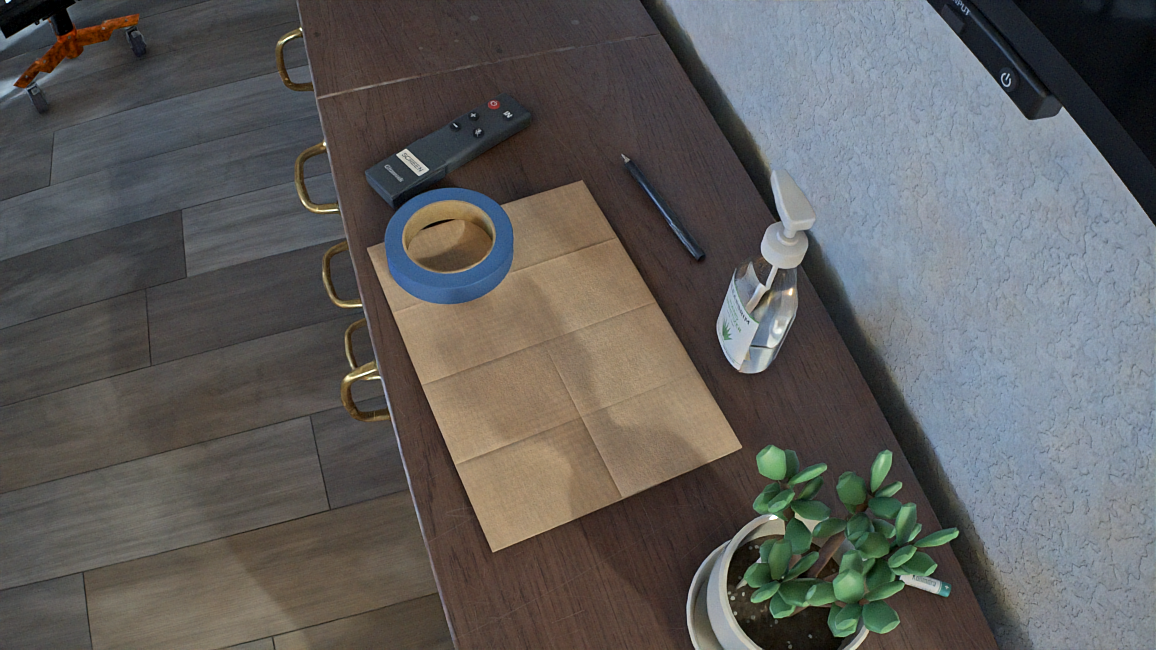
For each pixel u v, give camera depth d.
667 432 0.680
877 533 0.439
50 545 1.298
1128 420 0.471
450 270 0.752
